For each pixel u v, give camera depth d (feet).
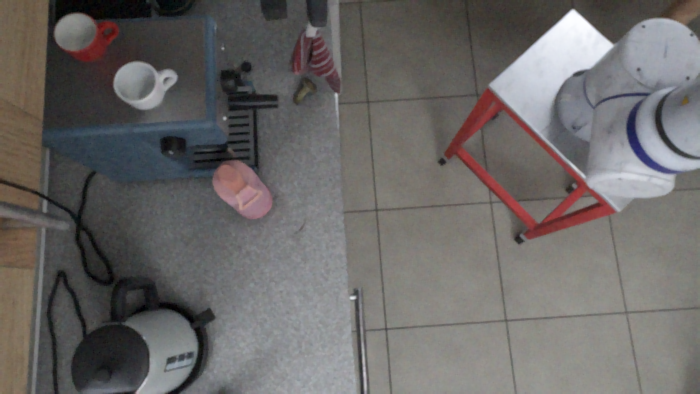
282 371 3.210
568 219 4.831
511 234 6.369
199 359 3.170
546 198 6.474
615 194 3.569
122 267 3.336
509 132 6.644
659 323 6.162
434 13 6.988
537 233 5.686
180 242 3.372
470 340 6.104
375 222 6.389
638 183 3.247
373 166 6.545
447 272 6.267
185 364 2.960
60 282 3.314
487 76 6.803
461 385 5.999
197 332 3.210
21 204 1.504
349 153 6.571
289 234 3.388
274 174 3.471
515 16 6.986
